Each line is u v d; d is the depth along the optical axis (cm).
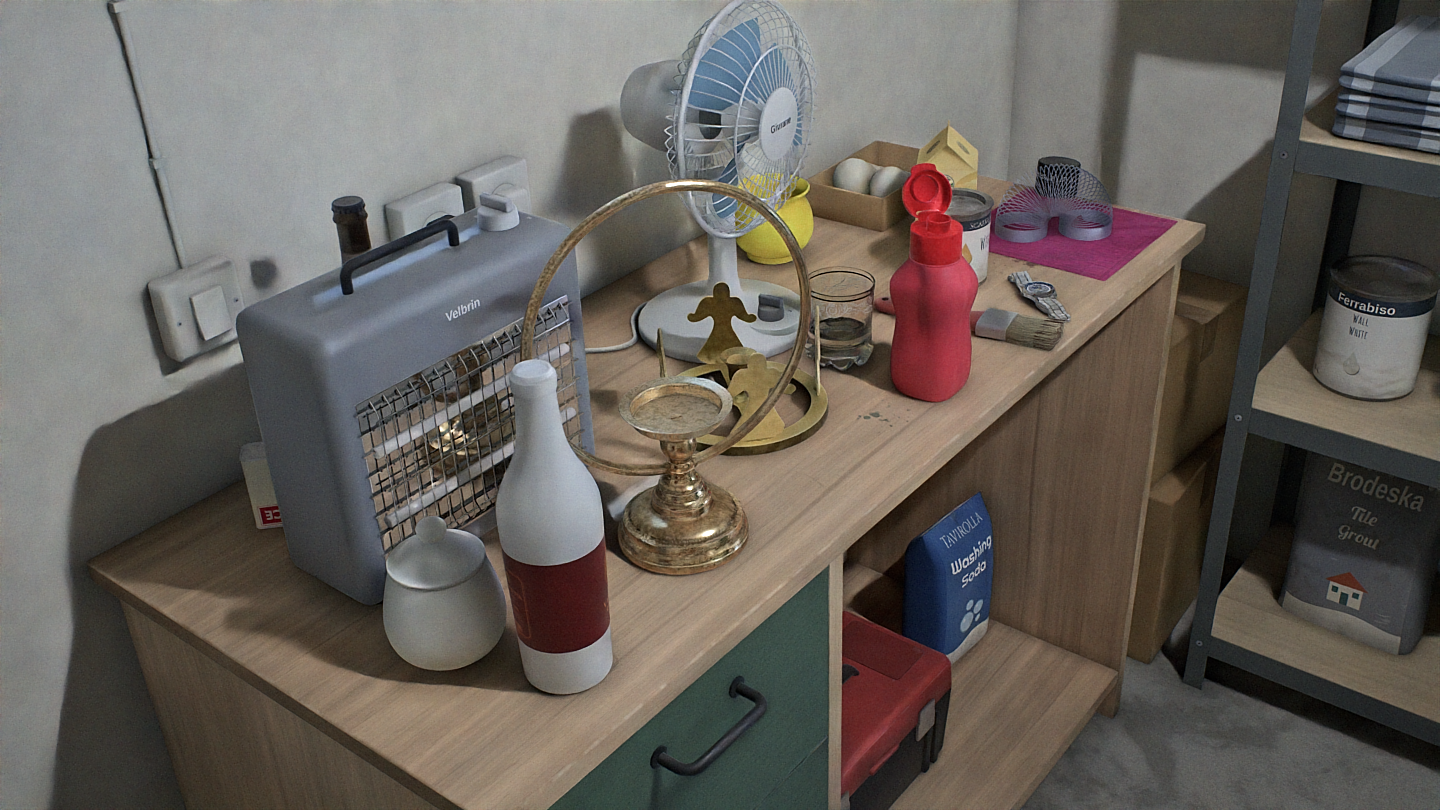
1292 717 231.4
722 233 155.5
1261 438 255.4
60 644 132.5
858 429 147.1
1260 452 256.8
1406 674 221.9
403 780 107.4
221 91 129.3
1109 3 239.1
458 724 110.5
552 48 161.4
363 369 112.8
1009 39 250.8
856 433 146.4
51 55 115.9
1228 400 244.8
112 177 123.2
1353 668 223.5
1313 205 231.7
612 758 114.2
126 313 128.1
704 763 118.4
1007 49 251.3
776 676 132.9
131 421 131.7
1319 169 189.0
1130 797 217.5
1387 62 185.3
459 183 154.5
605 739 108.9
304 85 136.2
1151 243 185.5
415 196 149.6
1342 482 222.0
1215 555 224.7
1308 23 181.8
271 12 131.1
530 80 160.0
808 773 144.7
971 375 156.3
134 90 122.5
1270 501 259.7
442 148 152.5
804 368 159.2
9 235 117.5
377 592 121.4
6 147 115.2
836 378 156.9
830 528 131.7
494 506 129.8
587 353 164.4
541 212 167.7
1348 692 220.2
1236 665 231.4
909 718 198.3
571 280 129.7
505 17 154.3
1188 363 225.4
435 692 113.9
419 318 116.0
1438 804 213.9
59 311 122.9
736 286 165.7
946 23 231.4
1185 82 236.6
